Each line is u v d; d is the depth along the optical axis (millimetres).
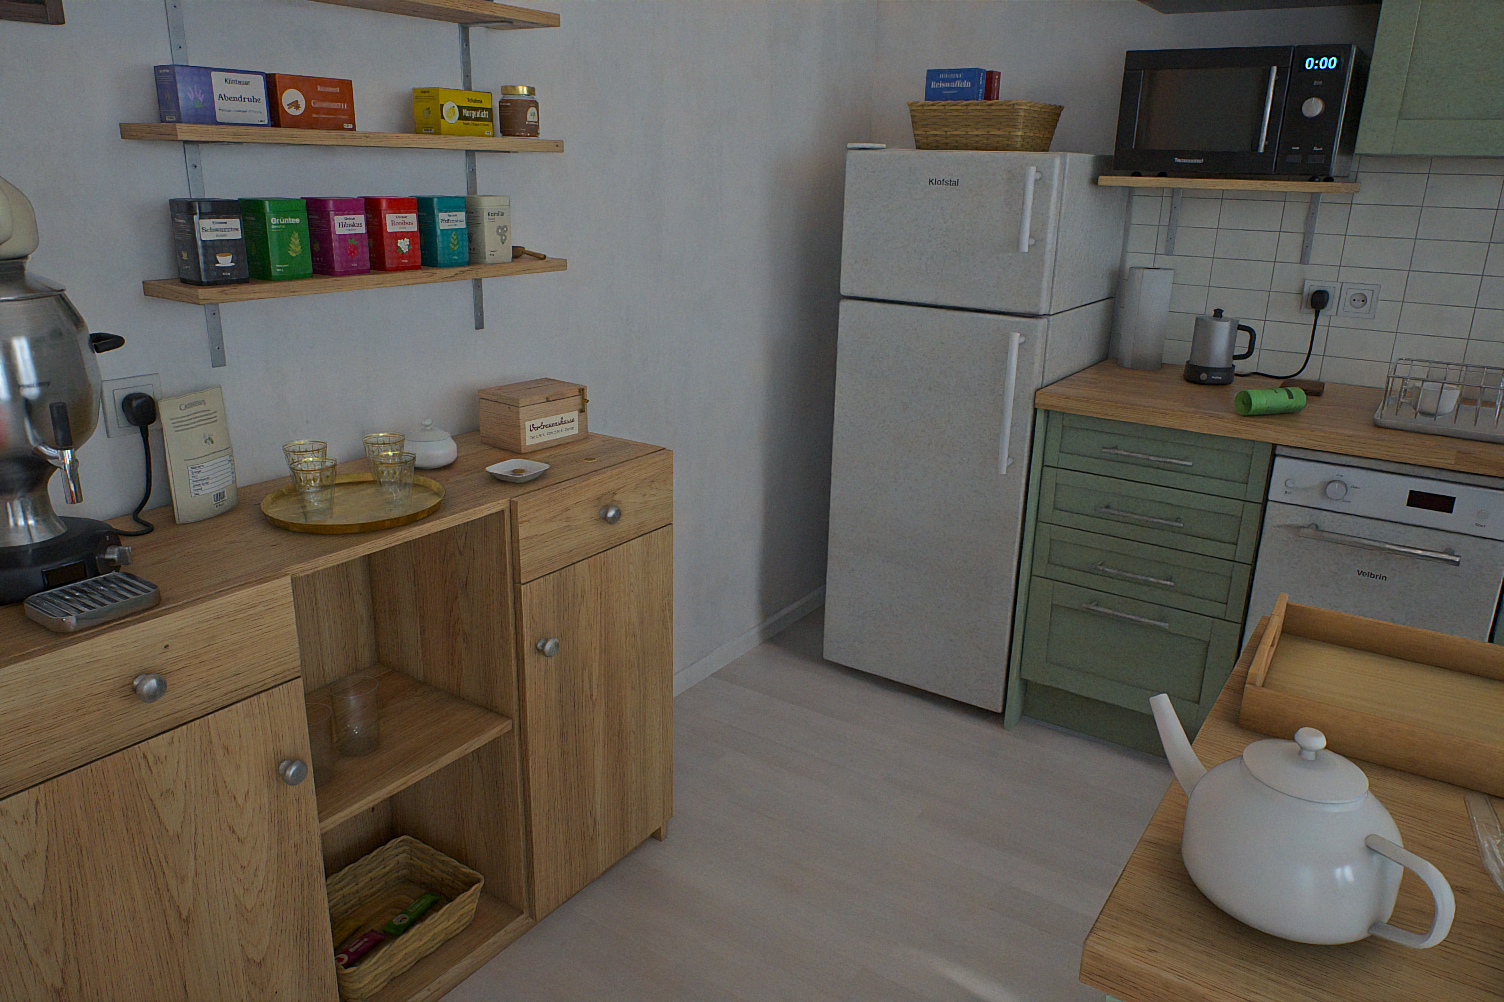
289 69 1697
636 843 2189
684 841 2308
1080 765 2644
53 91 1429
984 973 1953
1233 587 2408
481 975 1916
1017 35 2961
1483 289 2503
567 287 2307
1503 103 2148
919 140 2762
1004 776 2587
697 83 2543
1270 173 2353
